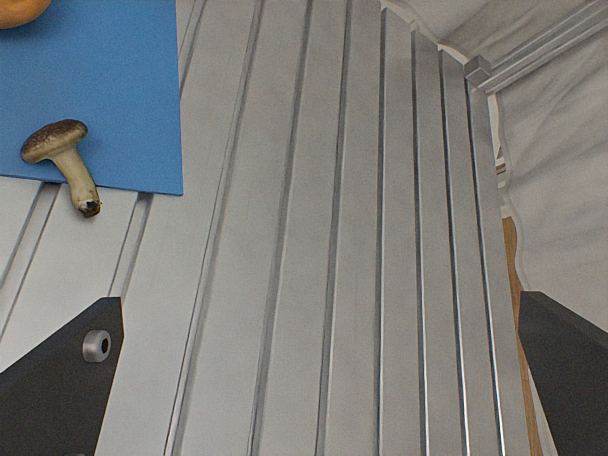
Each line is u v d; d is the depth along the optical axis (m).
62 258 0.258
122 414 0.250
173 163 0.315
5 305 0.245
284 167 0.382
